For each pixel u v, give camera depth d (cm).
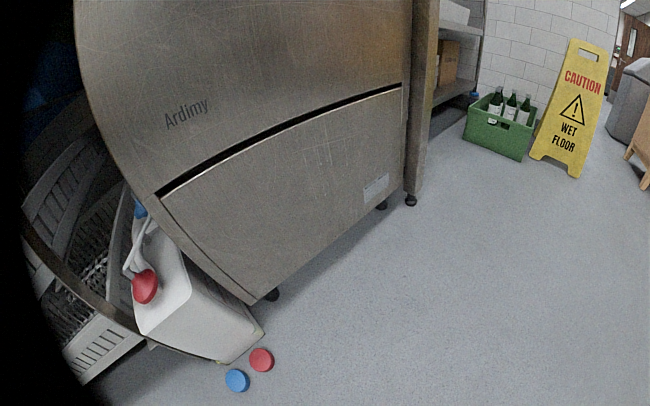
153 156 12.2
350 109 31.7
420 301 39.9
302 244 35.3
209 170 18.2
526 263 44.8
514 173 75.1
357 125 34.4
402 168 53.5
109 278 11.3
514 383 22.7
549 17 65.9
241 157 21.0
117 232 19.1
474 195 65.8
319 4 19.2
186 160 15.4
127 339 9.3
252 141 22.3
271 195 26.5
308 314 36.9
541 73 85.0
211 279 27.4
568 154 72.1
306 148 28.3
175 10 8.4
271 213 27.5
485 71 106.2
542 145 79.5
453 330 34.2
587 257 42.2
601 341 22.3
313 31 20.6
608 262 38.8
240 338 25.8
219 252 22.1
